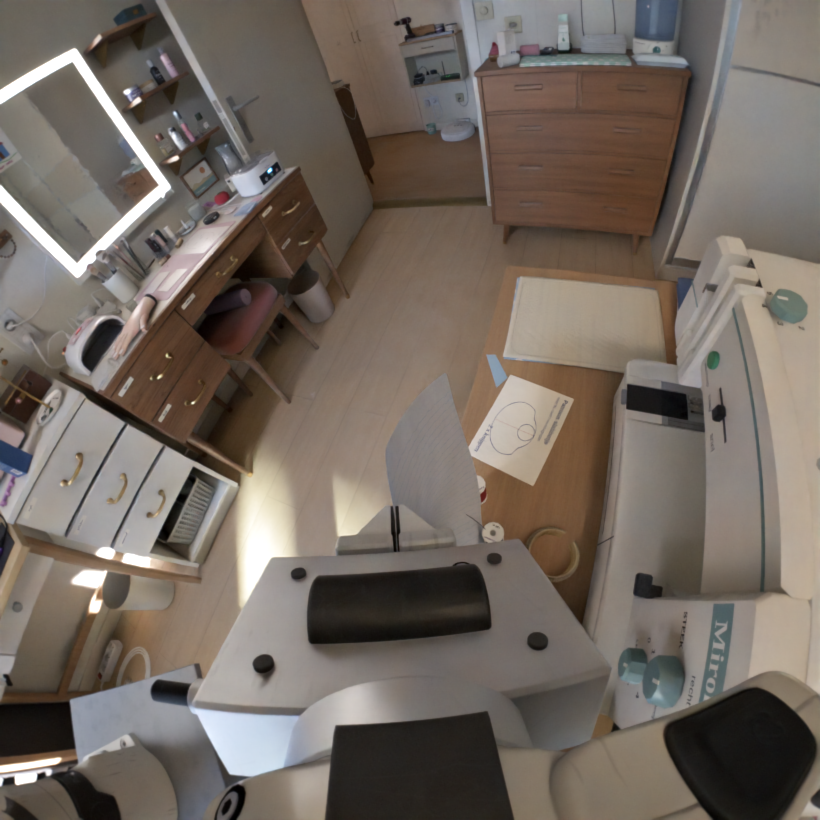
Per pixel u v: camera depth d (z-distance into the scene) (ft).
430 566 0.424
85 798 0.640
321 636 0.295
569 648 0.267
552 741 0.242
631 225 4.677
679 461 1.053
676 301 1.738
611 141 3.769
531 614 0.319
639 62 2.881
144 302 2.932
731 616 0.412
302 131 5.088
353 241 7.258
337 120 5.902
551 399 1.624
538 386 1.678
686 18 2.683
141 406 2.915
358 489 4.230
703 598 0.529
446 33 6.863
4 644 1.758
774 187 2.940
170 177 3.821
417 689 0.203
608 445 1.441
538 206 4.969
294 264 4.535
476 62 4.470
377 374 5.112
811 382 0.482
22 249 2.468
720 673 0.379
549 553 1.279
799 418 0.468
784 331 0.552
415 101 9.449
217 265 3.430
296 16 4.189
